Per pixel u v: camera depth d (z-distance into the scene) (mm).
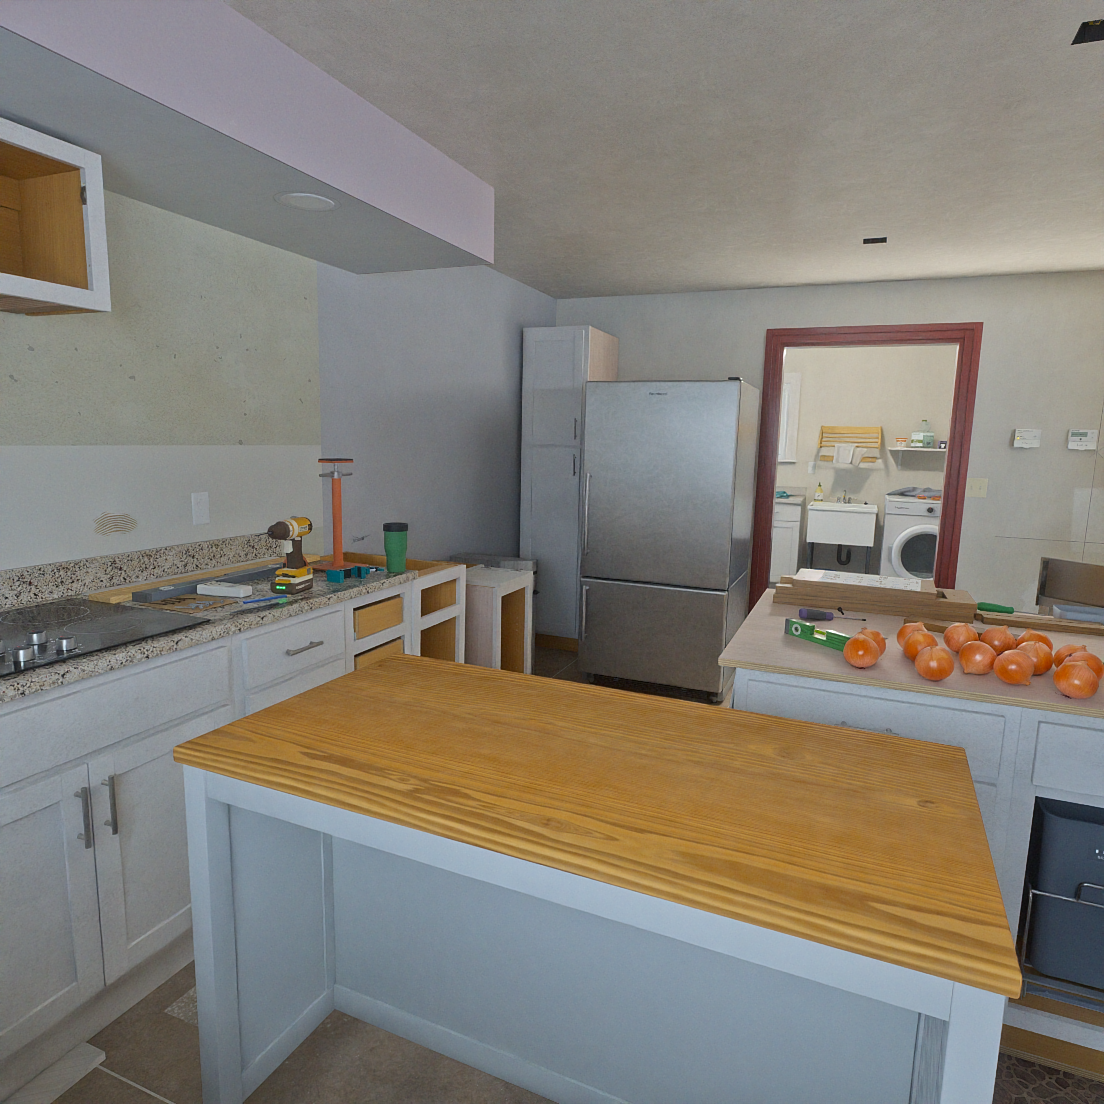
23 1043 1493
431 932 1474
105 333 2201
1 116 1666
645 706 1480
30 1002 1507
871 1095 1150
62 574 2119
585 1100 1366
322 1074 1653
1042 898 1679
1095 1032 1606
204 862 1261
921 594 2232
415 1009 1519
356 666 2443
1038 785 1569
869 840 998
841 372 7159
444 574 2894
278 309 2828
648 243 3702
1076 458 4186
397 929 1511
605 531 4059
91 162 1820
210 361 2558
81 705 1552
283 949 1454
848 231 3408
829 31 1760
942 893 883
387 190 2310
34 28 1334
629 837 991
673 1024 1277
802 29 1754
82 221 1861
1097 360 4088
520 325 4757
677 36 1798
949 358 6791
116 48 1476
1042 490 4269
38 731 1473
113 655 1599
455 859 1046
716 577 3854
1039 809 1704
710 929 899
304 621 2171
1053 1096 1641
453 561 4102
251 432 2753
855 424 7172
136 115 1643
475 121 2314
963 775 1202
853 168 2629
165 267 2368
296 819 1166
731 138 2395
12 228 1938
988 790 1607
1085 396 4131
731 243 3663
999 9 1655
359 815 1110
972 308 4285
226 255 2584
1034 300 4164
